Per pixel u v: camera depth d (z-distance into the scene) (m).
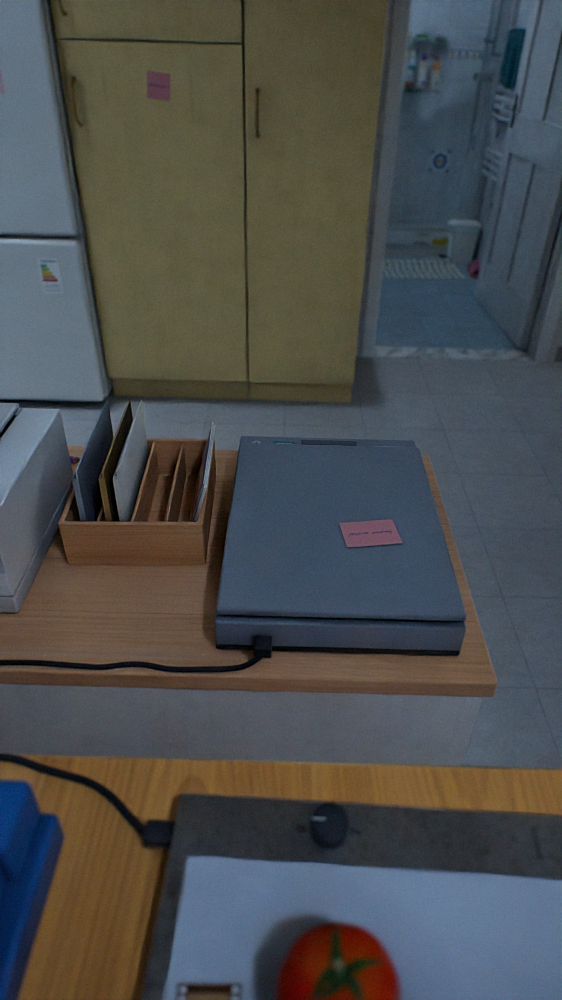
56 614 0.738
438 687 0.678
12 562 0.711
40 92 2.102
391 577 0.705
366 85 2.135
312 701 0.701
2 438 0.783
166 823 0.449
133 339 2.665
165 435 2.634
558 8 2.953
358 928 0.356
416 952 0.385
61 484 0.859
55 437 0.832
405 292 4.123
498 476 2.444
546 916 0.402
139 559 0.800
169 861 0.425
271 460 0.889
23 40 2.022
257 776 0.498
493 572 2.011
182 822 0.446
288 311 2.586
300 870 0.421
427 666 0.689
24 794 0.405
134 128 2.219
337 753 0.757
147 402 2.859
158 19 2.041
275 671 0.679
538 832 0.445
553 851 0.435
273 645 0.690
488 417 2.815
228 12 2.028
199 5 2.019
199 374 2.752
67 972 0.393
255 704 0.706
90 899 0.426
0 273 2.446
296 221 2.387
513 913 0.403
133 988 0.387
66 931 0.410
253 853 0.430
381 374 3.141
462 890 0.413
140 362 2.724
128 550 0.792
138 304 2.579
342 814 0.438
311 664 0.688
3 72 2.072
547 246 3.096
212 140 2.236
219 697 0.700
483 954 0.385
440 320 3.740
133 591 0.770
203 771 0.500
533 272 3.217
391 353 3.336
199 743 0.750
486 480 2.421
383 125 2.696
